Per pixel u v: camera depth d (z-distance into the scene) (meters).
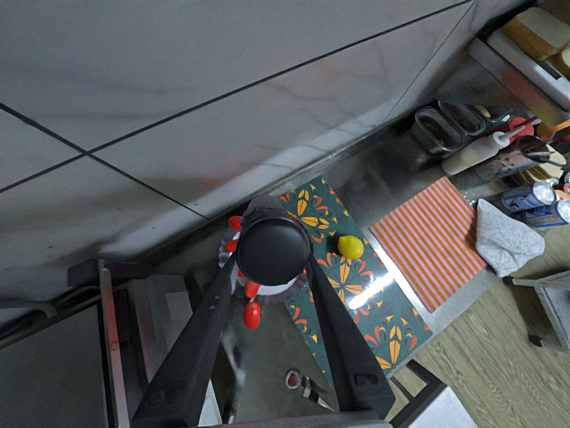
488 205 0.566
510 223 0.527
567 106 0.335
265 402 0.406
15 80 0.109
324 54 0.222
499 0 0.320
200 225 0.448
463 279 0.503
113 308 0.248
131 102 0.154
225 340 0.435
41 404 0.198
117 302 0.265
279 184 0.493
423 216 0.549
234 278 0.150
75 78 0.123
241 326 0.445
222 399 0.403
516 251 0.494
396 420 0.405
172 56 0.142
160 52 0.136
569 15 0.353
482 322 1.276
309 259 0.161
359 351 0.089
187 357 0.084
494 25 0.387
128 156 0.195
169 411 0.066
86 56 0.117
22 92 0.114
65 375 0.208
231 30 0.149
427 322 0.471
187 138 0.218
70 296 0.389
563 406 1.156
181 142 0.218
